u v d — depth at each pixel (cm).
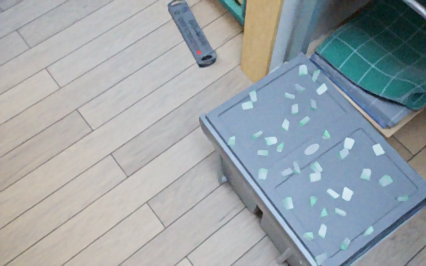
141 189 148.7
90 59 170.1
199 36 170.2
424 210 146.0
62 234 142.6
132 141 156.0
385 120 131.1
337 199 103.2
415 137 156.8
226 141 108.7
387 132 133.8
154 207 146.1
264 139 109.4
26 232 142.9
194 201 147.0
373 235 99.3
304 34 128.8
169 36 174.8
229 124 111.1
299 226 100.0
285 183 104.7
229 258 139.4
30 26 176.3
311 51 145.9
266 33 134.6
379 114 131.6
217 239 141.8
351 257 100.9
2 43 172.9
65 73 167.5
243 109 112.9
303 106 113.3
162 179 150.1
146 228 143.3
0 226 143.7
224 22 177.6
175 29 176.2
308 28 126.3
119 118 159.8
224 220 144.4
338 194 103.7
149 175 150.7
